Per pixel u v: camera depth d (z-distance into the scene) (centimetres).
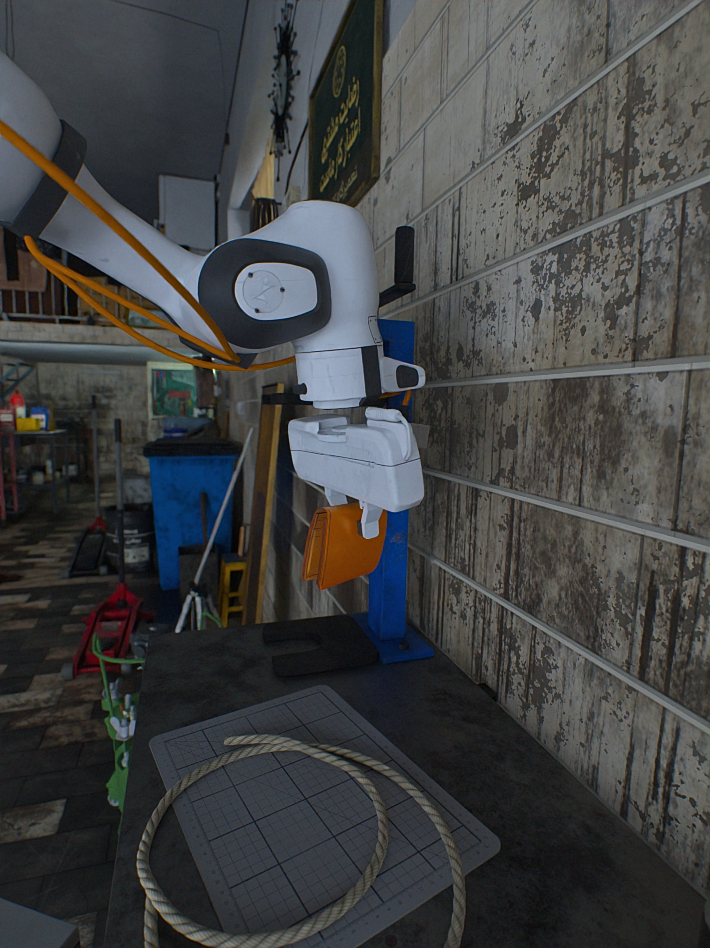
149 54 364.7
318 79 139.2
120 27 336.8
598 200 48.1
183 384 786.4
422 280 84.5
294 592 194.9
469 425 71.7
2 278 510.7
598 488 49.3
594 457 49.7
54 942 41.8
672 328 41.1
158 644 75.6
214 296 40.2
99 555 388.9
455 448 75.6
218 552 347.3
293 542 194.2
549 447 55.9
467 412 72.1
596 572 49.8
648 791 44.1
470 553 72.3
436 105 78.0
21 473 772.5
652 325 42.9
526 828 42.9
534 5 55.4
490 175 65.0
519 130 59.0
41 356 699.6
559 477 54.5
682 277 40.1
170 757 50.7
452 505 76.9
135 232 46.2
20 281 516.2
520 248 59.7
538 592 58.2
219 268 39.9
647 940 33.2
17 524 515.5
